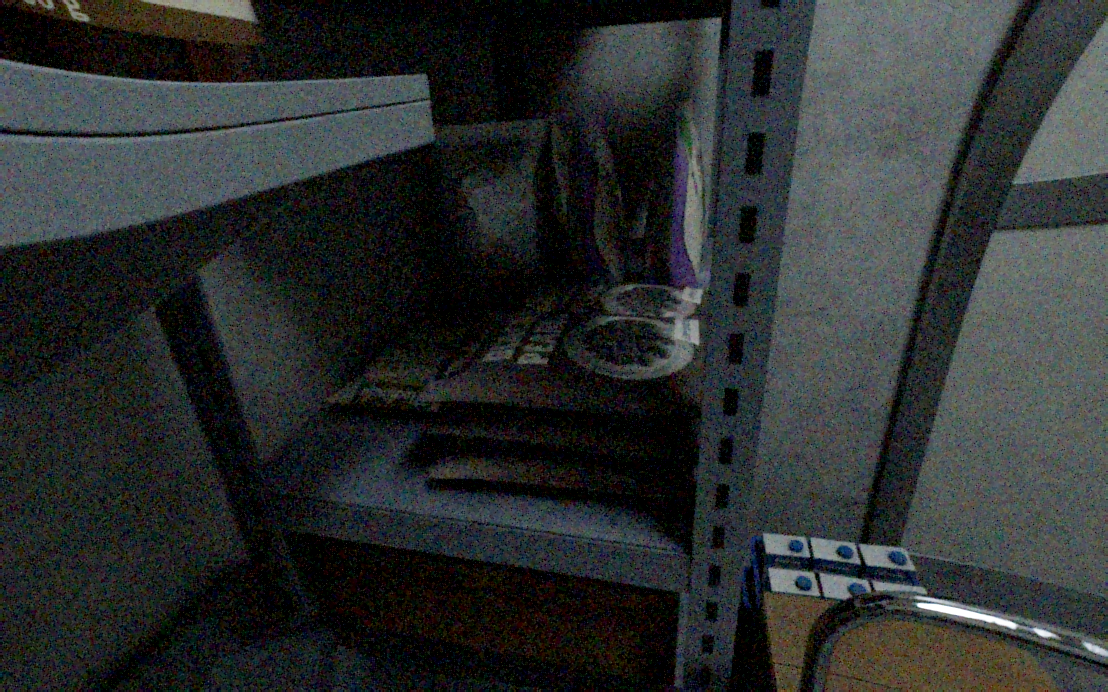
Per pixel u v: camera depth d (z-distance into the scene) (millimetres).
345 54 679
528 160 818
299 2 580
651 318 561
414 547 513
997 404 1308
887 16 1095
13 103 137
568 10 1095
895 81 1130
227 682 200
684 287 754
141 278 295
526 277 861
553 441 475
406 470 551
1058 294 1192
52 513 414
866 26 1106
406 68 815
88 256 296
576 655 589
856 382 1405
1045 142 1096
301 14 607
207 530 527
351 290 719
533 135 818
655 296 708
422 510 500
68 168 143
